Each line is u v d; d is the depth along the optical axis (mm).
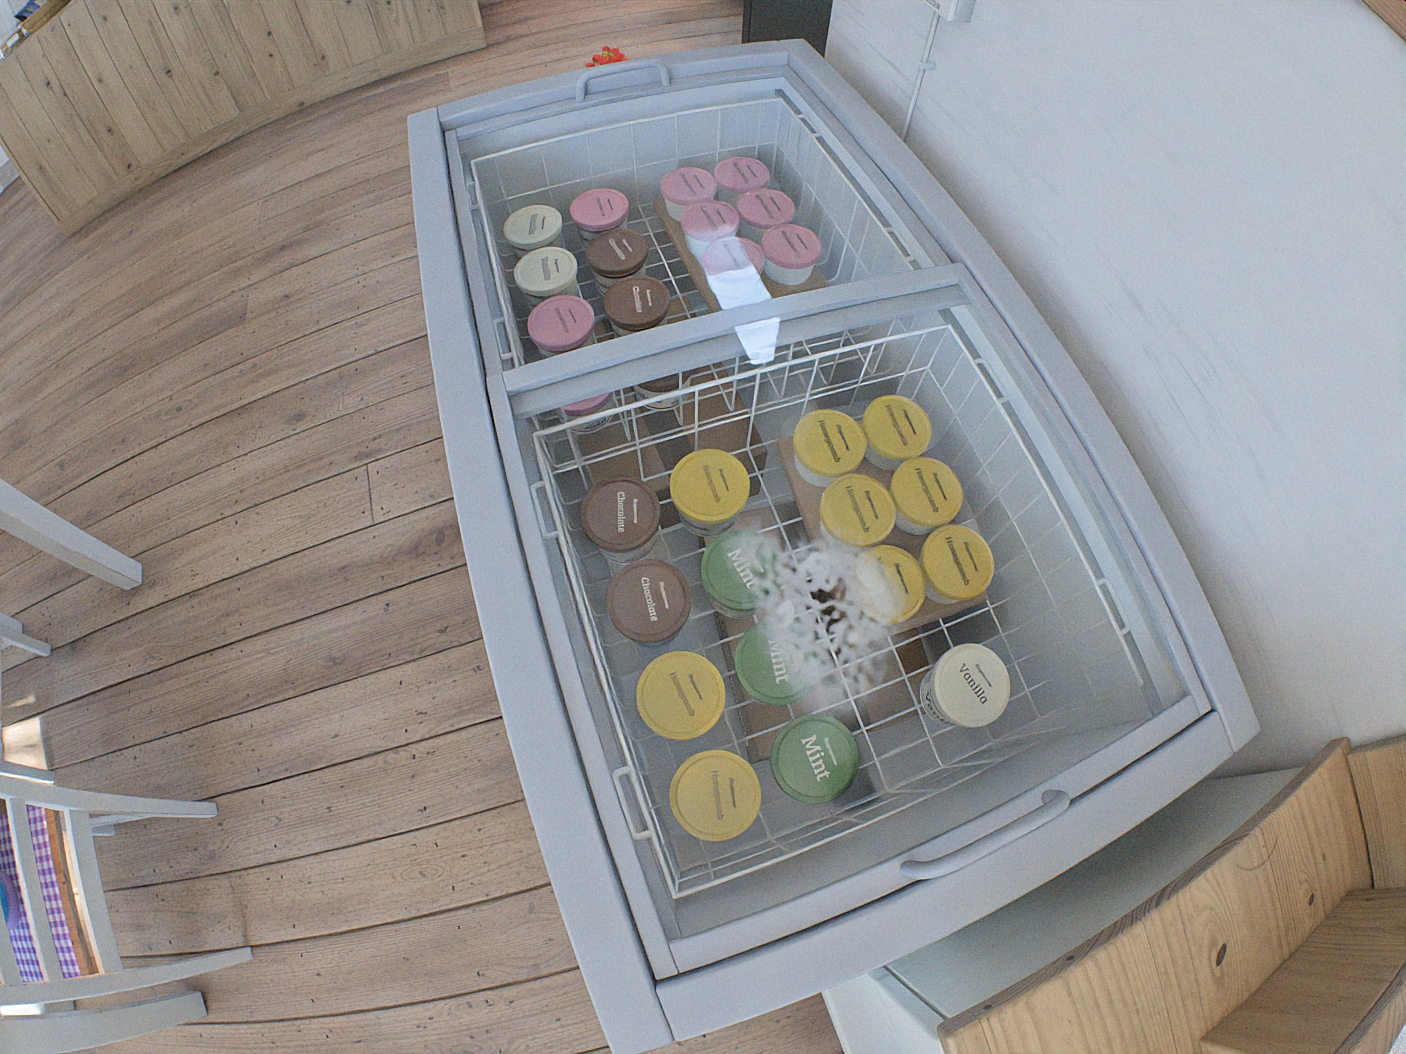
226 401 1538
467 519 475
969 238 603
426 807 1175
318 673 1267
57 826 696
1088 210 530
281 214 1849
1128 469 503
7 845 654
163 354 1615
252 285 1711
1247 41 274
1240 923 322
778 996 355
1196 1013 299
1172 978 312
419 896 1106
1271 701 466
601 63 2119
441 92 2105
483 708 1254
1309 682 416
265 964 1018
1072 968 322
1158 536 479
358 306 1656
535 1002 1037
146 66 1536
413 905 1098
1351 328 304
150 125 1784
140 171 1930
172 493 1428
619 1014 349
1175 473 538
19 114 1242
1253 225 359
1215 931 322
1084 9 407
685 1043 1015
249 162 1998
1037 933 421
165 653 1265
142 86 1603
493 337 564
